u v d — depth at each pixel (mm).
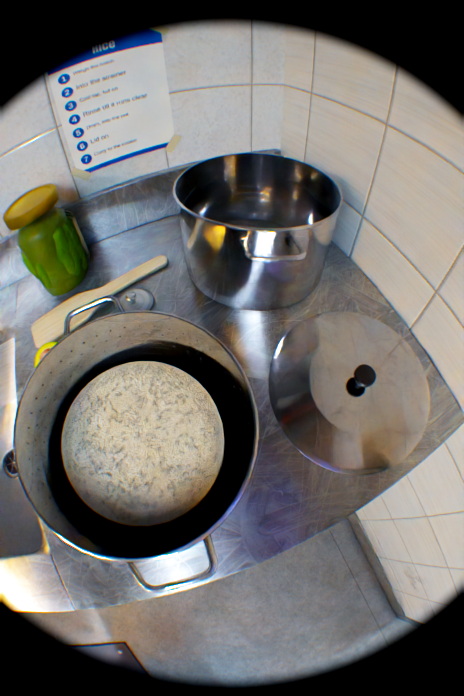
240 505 349
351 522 1042
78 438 326
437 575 505
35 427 309
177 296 518
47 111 321
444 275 361
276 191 546
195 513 306
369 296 512
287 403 409
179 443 323
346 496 347
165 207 618
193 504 296
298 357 442
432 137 251
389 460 360
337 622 817
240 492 246
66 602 262
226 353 318
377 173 393
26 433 290
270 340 469
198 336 343
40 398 323
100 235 599
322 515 336
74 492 311
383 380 414
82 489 298
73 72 276
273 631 824
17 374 448
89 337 354
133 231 622
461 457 417
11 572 271
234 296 473
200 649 777
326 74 336
